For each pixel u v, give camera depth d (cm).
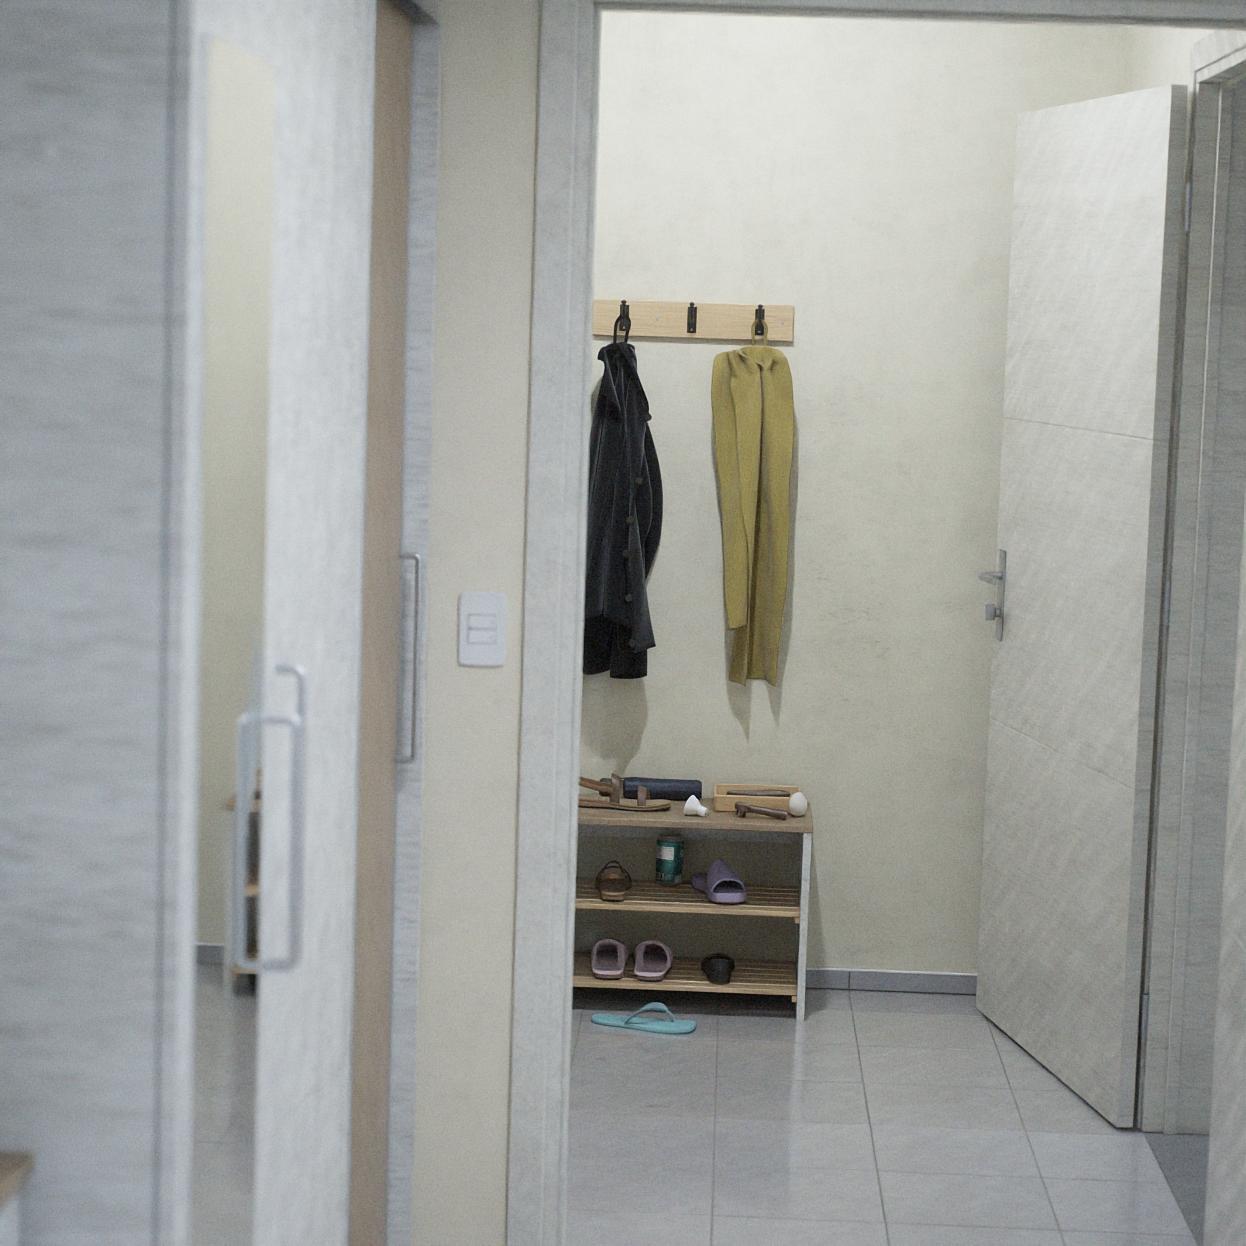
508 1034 460.7
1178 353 567.9
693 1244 504.4
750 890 685.4
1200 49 553.6
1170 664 572.4
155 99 244.8
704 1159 554.9
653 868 695.7
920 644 687.2
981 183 674.7
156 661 250.2
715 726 691.3
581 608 456.8
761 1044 642.7
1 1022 254.3
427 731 455.8
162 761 252.1
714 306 678.5
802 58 673.0
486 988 460.0
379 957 437.6
